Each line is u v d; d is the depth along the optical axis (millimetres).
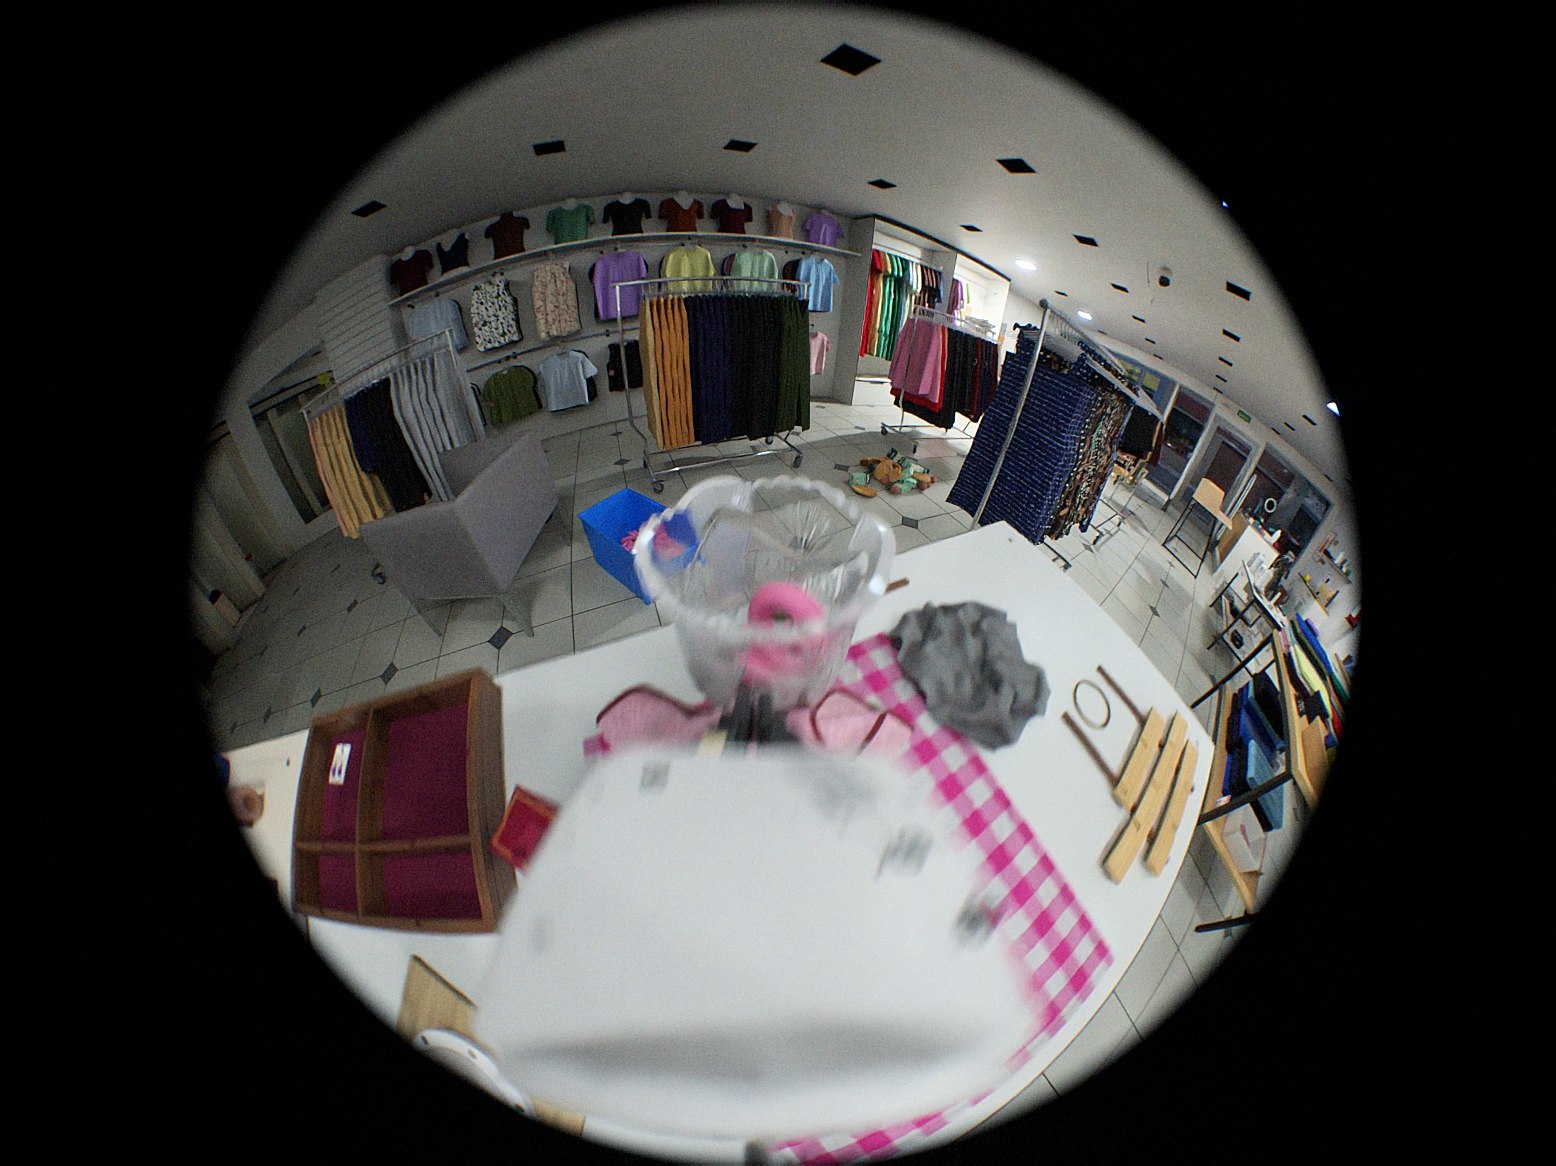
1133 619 1540
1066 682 318
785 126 857
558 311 2082
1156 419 1361
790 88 503
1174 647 1350
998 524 562
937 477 2632
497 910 118
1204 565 2280
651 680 315
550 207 1473
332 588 1328
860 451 2866
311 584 1314
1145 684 303
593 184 1338
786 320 1707
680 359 1648
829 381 4158
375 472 1117
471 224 1183
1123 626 1494
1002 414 1016
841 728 279
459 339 1762
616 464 2527
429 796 180
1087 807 207
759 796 74
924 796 74
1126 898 124
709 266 2326
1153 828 165
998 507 1174
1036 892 161
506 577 1098
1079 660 341
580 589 1533
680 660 334
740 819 64
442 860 144
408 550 848
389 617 1252
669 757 93
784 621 305
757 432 2164
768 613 260
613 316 2332
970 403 2745
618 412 3322
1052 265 1998
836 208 2288
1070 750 256
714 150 1139
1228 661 1197
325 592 1286
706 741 119
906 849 53
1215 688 853
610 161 1053
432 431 1167
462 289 1587
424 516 784
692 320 1530
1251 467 1887
